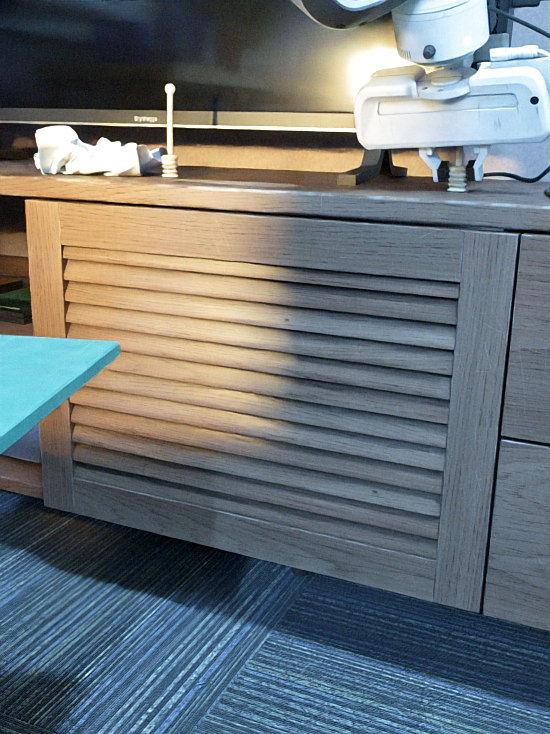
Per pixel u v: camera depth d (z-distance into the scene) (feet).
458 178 2.913
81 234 3.166
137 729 2.913
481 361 2.649
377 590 3.819
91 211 3.121
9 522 4.385
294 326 2.902
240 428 3.099
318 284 2.862
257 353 3.015
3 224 5.209
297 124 3.480
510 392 2.636
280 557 3.159
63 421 3.436
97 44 3.775
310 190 2.851
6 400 1.607
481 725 2.970
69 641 3.396
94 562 4.006
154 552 4.112
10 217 5.172
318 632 3.493
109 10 3.707
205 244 2.956
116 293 3.199
